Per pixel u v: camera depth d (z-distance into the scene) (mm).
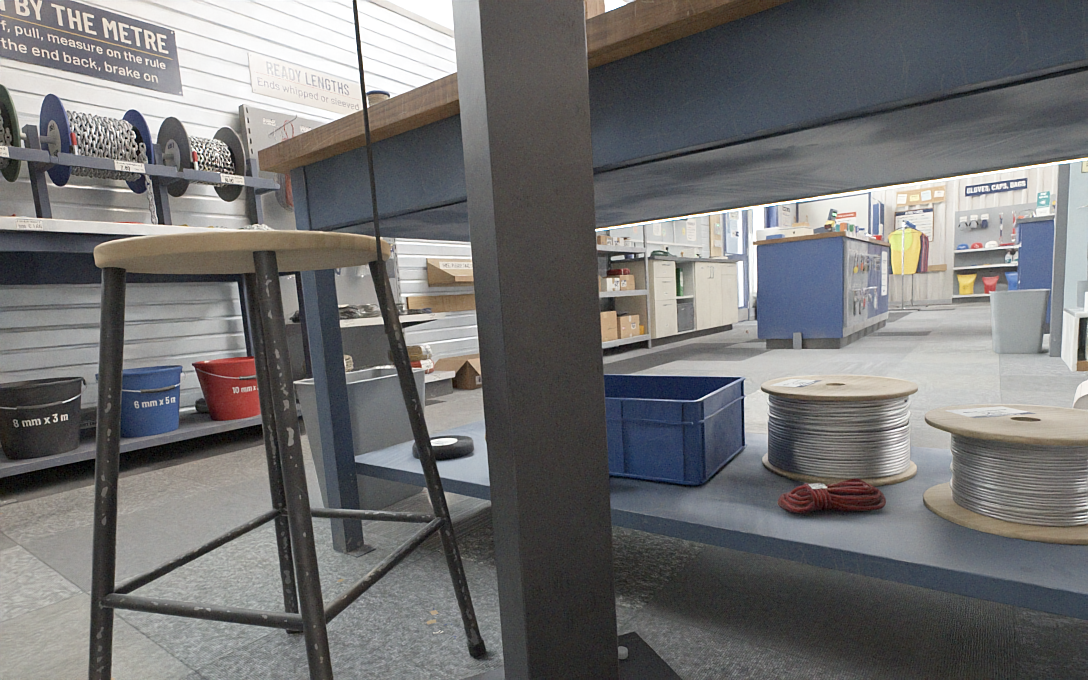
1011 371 3151
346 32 3555
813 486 870
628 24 713
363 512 906
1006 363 3435
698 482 1010
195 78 2894
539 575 583
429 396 3524
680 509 912
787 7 650
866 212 10911
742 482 1020
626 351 5707
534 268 550
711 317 7015
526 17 524
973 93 585
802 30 644
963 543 735
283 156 1179
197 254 589
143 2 2723
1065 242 3454
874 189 1114
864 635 894
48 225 1920
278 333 593
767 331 5033
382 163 1076
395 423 1623
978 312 8010
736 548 824
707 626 945
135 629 1053
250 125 3034
